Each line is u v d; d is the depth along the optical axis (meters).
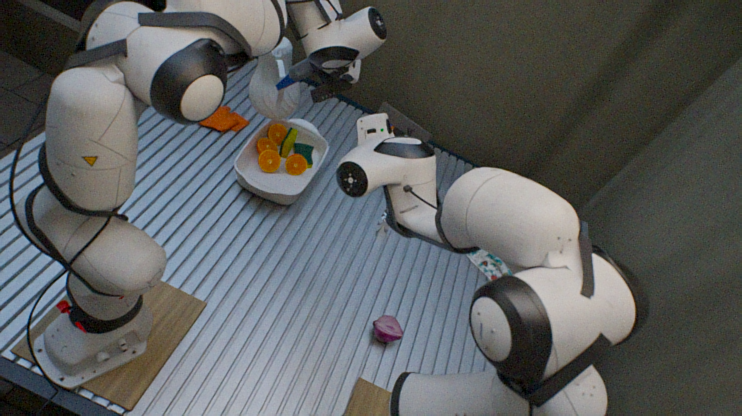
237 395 0.965
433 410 0.657
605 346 0.462
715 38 1.646
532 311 0.435
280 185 1.369
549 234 0.485
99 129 0.545
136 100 0.596
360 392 1.043
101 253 0.664
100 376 0.894
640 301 0.488
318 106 1.686
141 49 0.542
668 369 1.267
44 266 1.005
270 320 1.096
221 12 0.586
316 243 1.286
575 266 0.493
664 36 1.700
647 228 1.696
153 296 1.029
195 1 0.570
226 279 1.127
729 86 1.635
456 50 2.020
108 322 0.834
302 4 0.851
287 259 1.221
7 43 2.434
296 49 2.307
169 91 0.538
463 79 2.101
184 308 1.035
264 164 1.365
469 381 0.641
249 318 1.082
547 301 0.446
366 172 0.758
